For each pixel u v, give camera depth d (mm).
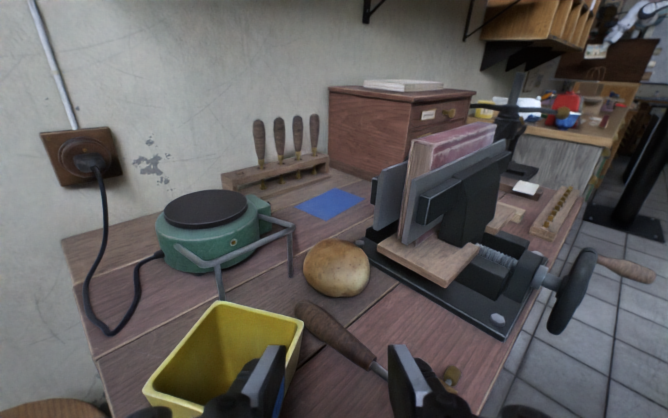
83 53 444
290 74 715
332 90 777
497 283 377
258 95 673
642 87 4513
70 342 564
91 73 458
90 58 452
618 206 2470
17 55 399
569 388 1163
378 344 336
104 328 332
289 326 254
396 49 972
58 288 521
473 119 1486
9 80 401
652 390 1170
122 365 300
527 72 2119
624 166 4010
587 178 1247
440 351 331
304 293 404
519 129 1154
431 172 340
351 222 588
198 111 591
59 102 443
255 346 274
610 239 2224
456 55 1279
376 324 361
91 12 436
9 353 502
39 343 528
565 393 1144
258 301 387
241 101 648
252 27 612
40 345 531
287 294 401
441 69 1226
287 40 679
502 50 1413
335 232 551
